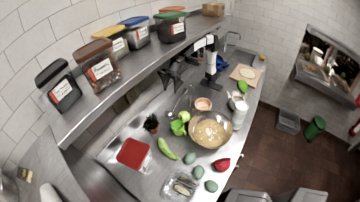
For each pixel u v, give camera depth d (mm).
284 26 1156
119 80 393
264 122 1871
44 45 287
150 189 617
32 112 309
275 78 1650
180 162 722
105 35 384
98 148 676
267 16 1213
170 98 1077
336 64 1942
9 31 137
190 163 677
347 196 582
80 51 308
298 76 1169
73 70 417
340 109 1096
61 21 305
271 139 1658
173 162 724
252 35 1490
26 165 233
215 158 723
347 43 654
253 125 1857
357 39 501
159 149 784
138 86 803
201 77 1242
